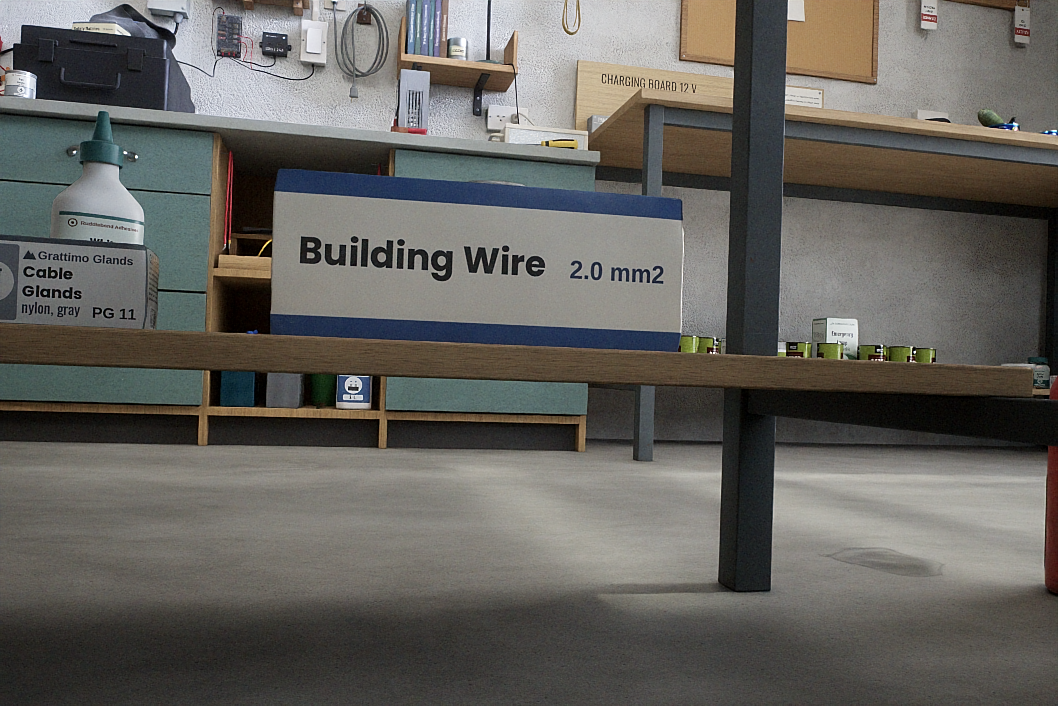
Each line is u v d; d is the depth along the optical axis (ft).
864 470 6.364
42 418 6.327
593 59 8.719
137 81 6.557
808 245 9.225
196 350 1.301
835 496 4.800
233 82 7.959
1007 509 4.504
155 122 6.284
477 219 1.573
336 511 3.705
